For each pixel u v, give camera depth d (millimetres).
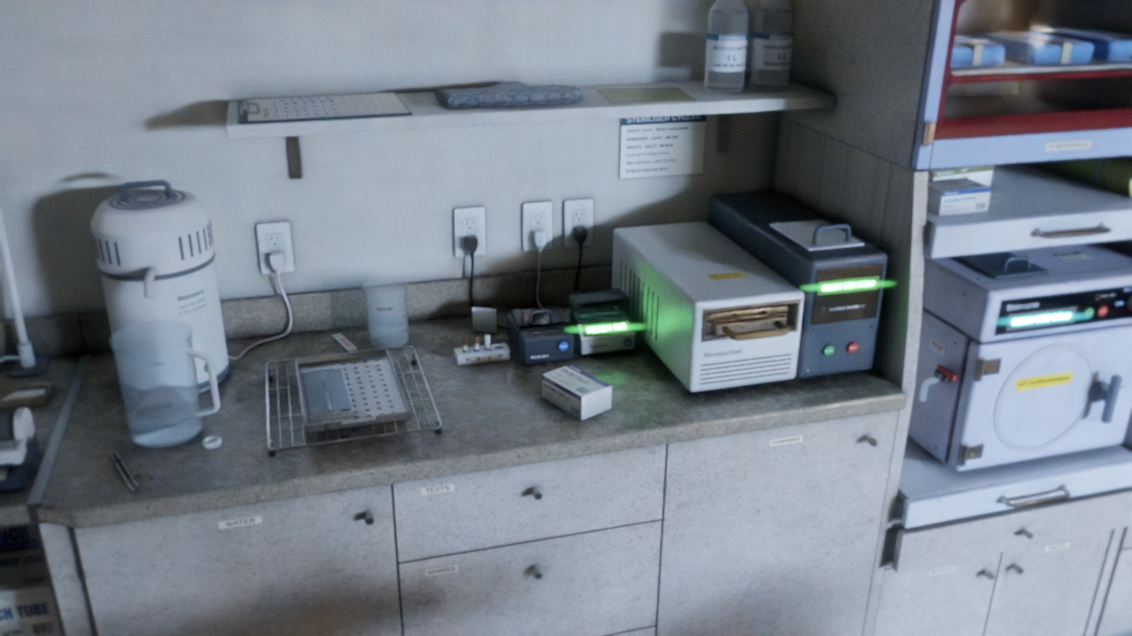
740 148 2371
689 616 2053
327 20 1998
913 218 1896
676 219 2395
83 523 1574
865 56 1991
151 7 1898
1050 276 2064
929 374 2192
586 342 2090
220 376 1970
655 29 2199
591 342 2094
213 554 1685
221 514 1660
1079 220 1975
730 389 1974
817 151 2207
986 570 2266
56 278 2038
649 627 2034
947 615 2297
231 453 1730
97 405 1887
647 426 1833
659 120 2280
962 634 2339
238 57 1977
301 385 1896
